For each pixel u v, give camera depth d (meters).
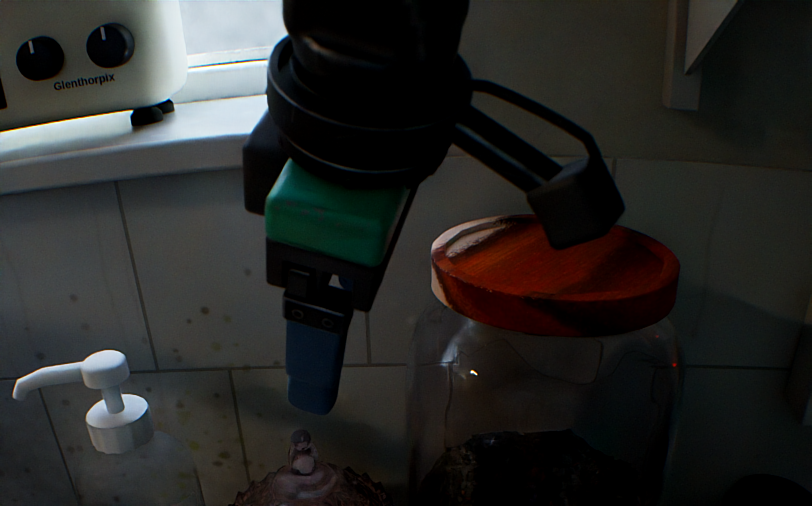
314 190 0.197
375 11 0.155
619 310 0.295
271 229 0.204
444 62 0.170
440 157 0.199
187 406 0.533
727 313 0.436
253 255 0.454
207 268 0.462
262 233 0.444
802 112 0.354
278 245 0.210
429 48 0.159
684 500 0.534
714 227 0.402
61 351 0.514
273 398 0.520
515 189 0.407
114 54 0.397
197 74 0.504
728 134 0.372
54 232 0.456
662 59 0.352
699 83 0.344
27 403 0.546
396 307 0.466
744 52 0.340
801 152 0.369
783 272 0.411
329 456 0.547
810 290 0.415
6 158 0.423
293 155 0.198
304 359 0.254
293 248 0.209
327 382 0.262
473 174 0.405
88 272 0.472
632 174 0.391
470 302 0.319
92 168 0.410
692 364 0.462
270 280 0.225
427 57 0.161
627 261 0.333
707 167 0.380
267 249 0.213
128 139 0.414
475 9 0.352
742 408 0.477
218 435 0.546
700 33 0.311
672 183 0.390
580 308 0.295
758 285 0.420
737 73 0.349
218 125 0.417
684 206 0.397
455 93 0.189
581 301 0.292
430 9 0.153
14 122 0.442
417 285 0.454
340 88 0.175
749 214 0.393
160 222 0.445
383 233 0.194
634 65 0.358
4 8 0.390
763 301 0.426
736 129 0.369
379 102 0.177
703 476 0.518
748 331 0.441
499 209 0.416
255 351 0.498
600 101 0.374
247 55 0.514
